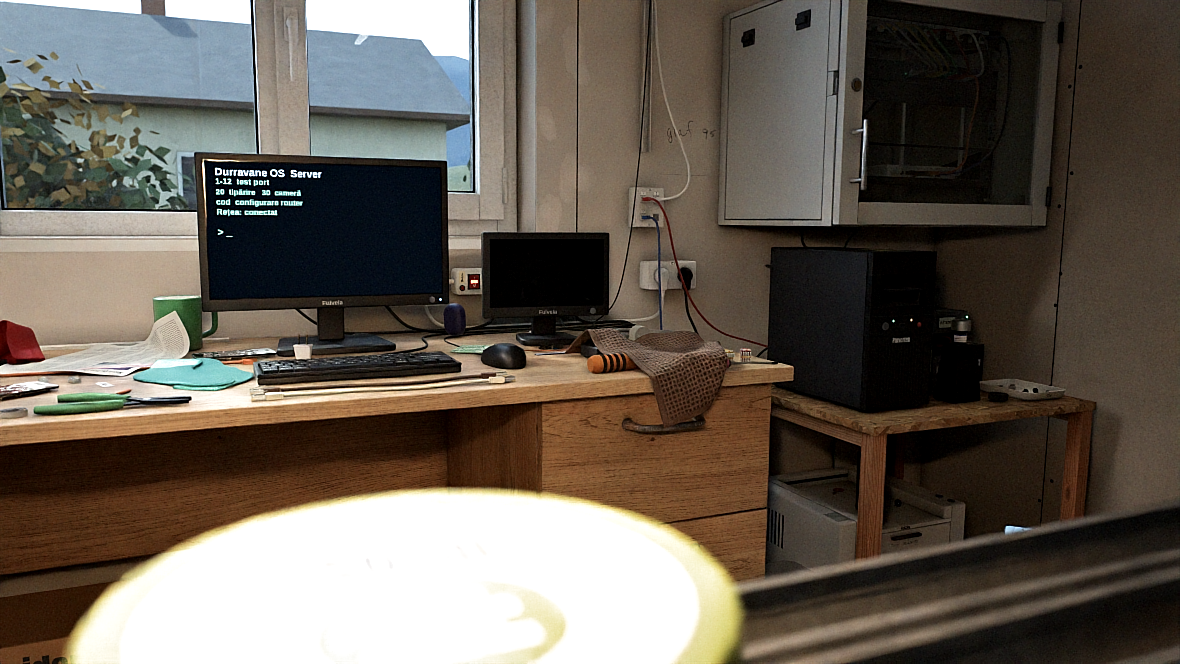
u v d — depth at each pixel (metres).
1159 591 0.346
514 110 2.031
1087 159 2.008
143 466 1.594
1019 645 0.316
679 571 0.190
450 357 1.369
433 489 1.825
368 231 1.594
